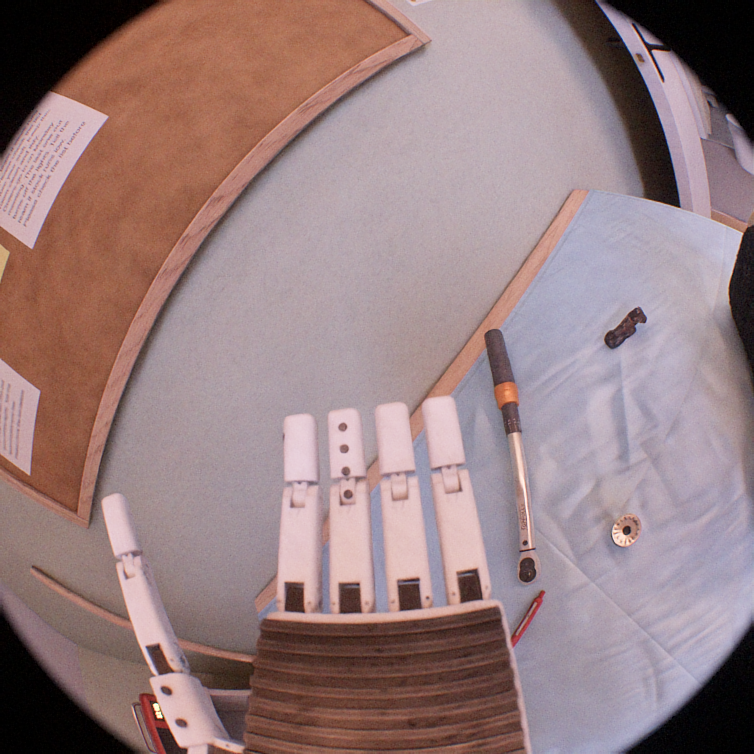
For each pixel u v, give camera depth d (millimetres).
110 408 252
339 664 63
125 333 241
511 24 222
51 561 258
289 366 360
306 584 95
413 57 233
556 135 371
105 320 224
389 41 203
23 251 132
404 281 380
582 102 354
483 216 387
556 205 440
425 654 64
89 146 130
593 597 200
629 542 176
